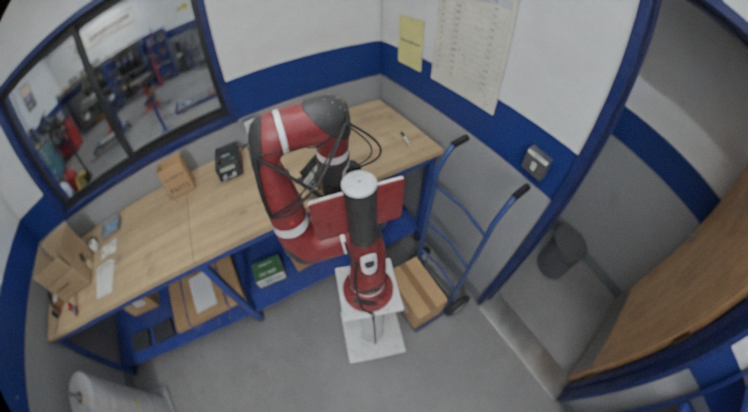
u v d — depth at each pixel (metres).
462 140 1.106
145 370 1.281
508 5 0.717
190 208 1.178
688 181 0.896
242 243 1.094
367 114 1.681
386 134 1.535
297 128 0.526
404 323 1.709
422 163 1.475
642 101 1.049
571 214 1.955
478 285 1.716
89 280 0.820
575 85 0.670
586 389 1.035
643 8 0.322
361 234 0.702
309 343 1.606
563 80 0.702
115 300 0.807
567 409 1.168
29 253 0.600
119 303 0.821
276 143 0.521
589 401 0.980
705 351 0.334
